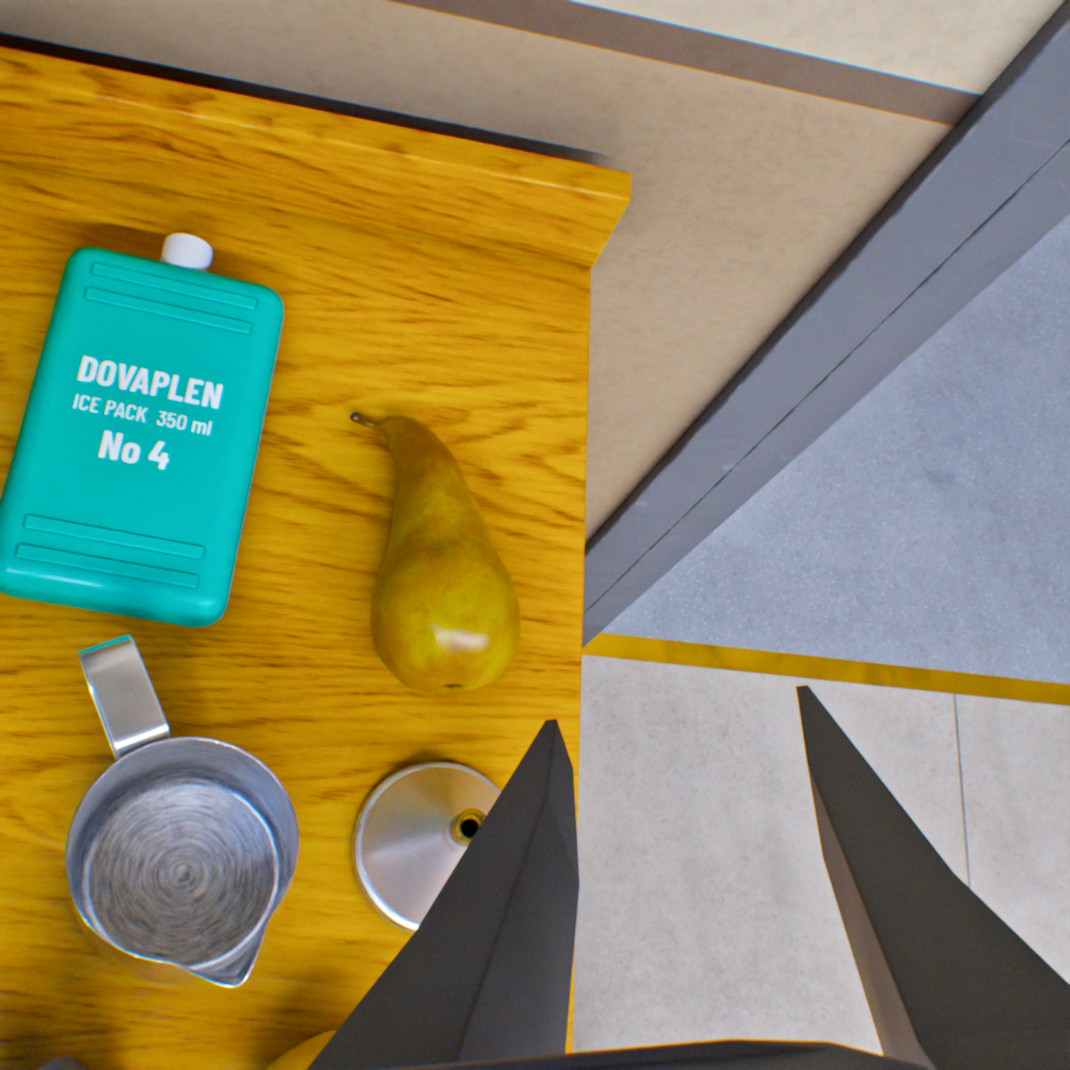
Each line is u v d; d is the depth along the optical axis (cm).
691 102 57.5
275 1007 49.2
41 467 50.5
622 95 57.2
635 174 62.5
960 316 186.7
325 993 49.8
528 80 56.5
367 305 59.9
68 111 53.9
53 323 52.9
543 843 15.4
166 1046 47.7
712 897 148.7
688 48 54.4
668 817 150.4
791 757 157.1
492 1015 13.5
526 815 15.4
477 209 59.5
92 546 50.0
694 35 53.6
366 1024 13.1
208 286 54.8
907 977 12.1
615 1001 142.0
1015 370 186.1
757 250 68.2
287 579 54.7
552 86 56.8
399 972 13.6
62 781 49.8
